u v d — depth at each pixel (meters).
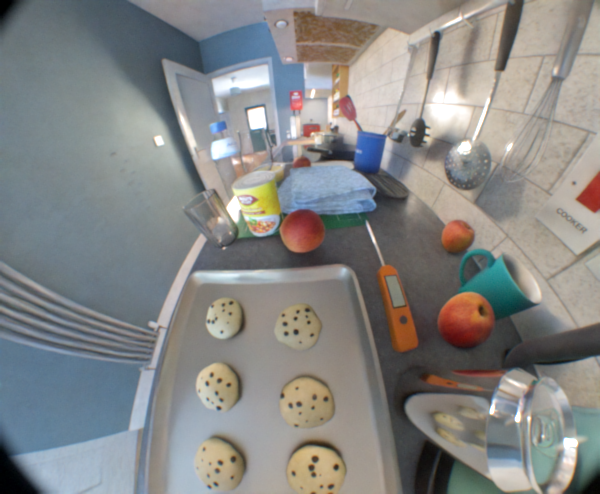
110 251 0.367
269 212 0.219
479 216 0.165
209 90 1.008
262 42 0.736
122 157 0.393
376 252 0.215
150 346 0.467
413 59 0.148
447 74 0.121
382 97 0.396
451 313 0.092
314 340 0.119
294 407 0.066
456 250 0.176
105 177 0.307
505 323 0.077
